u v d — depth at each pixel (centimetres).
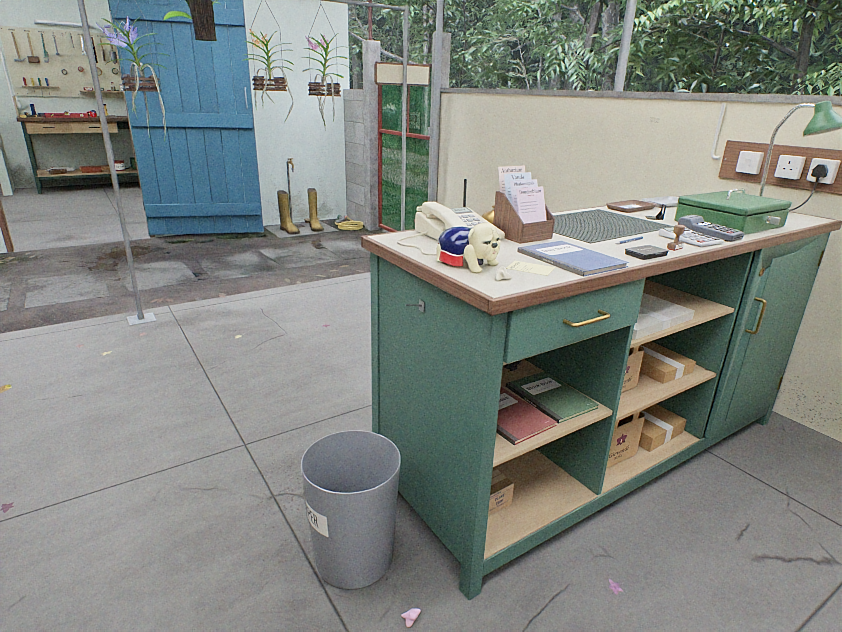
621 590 150.7
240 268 405.9
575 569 157.1
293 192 539.2
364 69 479.4
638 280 138.0
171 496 179.6
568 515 161.8
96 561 154.4
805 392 228.8
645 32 913.8
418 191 463.5
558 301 122.8
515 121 342.0
